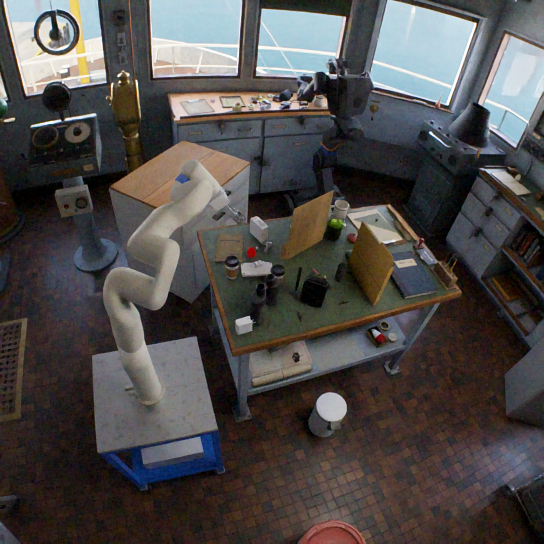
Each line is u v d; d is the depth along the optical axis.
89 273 2.673
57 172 2.011
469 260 3.059
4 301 2.375
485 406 2.276
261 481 1.840
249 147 3.071
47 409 1.911
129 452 1.840
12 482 1.581
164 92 3.034
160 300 0.942
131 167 2.783
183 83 3.015
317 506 1.775
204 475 1.822
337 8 2.732
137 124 2.546
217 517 1.678
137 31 2.561
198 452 1.616
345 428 2.104
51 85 1.842
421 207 3.507
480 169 2.722
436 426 2.156
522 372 2.207
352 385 2.309
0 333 2.180
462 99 3.185
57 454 1.746
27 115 2.672
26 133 2.780
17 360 2.074
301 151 3.286
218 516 1.682
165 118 3.226
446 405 2.264
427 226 3.498
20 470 1.635
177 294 2.620
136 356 1.089
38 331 2.260
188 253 2.274
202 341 2.405
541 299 2.855
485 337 2.692
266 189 3.475
